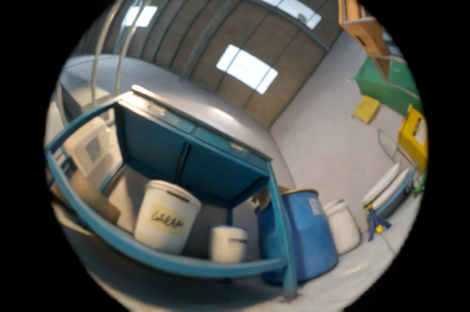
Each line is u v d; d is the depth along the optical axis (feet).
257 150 2.266
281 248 0.997
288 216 1.790
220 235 1.262
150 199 0.985
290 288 0.466
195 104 7.150
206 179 2.306
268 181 1.985
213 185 2.438
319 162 5.581
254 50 9.081
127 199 1.565
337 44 5.023
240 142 2.154
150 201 0.965
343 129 4.555
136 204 1.655
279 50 8.536
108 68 3.647
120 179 1.703
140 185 2.014
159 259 0.387
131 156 2.119
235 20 6.960
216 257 1.006
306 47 7.389
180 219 1.024
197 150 1.818
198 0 4.628
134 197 1.722
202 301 0.396
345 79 4.630
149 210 0.884
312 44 6.915
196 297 0.461
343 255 0.966
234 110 11.276
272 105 12.289
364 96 2.982
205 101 8.673
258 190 2.197
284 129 10.510
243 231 1.399
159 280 0.584
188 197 1.240
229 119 8.452
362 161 2.990
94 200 0.419
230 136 2.075
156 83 6.383
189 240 1.825
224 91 12.387
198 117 1.886
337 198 3.613
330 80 6.195
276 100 11.896
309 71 9.024
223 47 9.293
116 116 1.177
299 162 7.137
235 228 1.365
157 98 1.579
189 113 1.815
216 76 11.461
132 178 1.965
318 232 1.304
